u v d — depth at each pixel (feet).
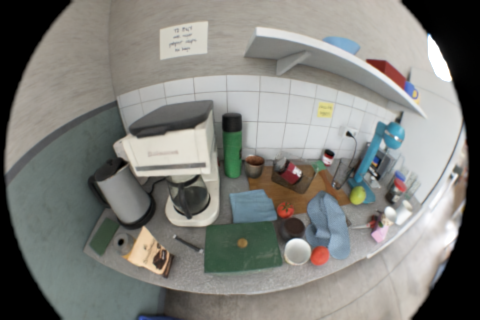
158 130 0.652
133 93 1.535
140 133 0.640
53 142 0.536
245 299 2.412
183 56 1.360
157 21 0.956
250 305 2.262
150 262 0.636
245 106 1.822
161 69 1.423
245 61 1.463
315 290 2.332
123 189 1.019
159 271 0.711
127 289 1.236
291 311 1.973
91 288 0.579
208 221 1.281
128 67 1.290
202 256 1.048
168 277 0.836
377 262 2.272
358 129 2.000
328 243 1.050
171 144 0.775
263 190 1.735
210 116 1.028
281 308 2.098
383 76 0.638
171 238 1.171
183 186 1.035
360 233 1.054
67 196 0.731
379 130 1.134
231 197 1.622
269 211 1.433
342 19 0.842
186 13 0.963
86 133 1.060
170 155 0.819
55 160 0.581
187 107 1.036
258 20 1.092
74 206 0.818
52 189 0.516
